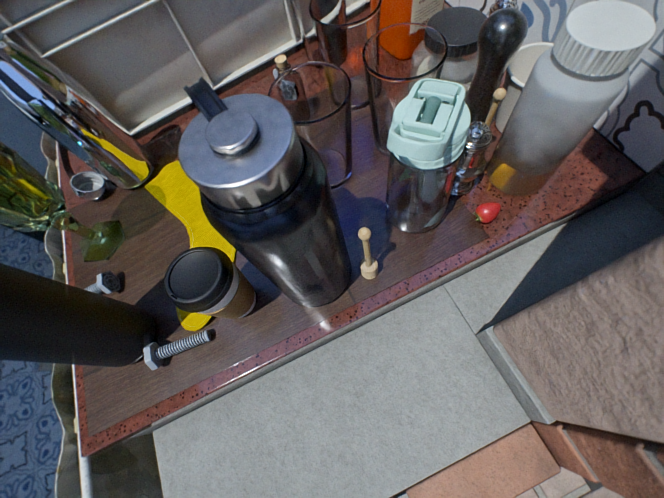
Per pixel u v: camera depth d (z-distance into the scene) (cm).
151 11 42.8
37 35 38.7
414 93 25.7
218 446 37.0
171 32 45.8
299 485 34.3
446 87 25.6
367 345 39.1
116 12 41.0
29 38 38.5
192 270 30.0
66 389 40.6
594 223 41.2
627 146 39.4
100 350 31.6
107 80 46.1
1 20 36.3
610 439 22.5
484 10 50.1
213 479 35.7
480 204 40.2
